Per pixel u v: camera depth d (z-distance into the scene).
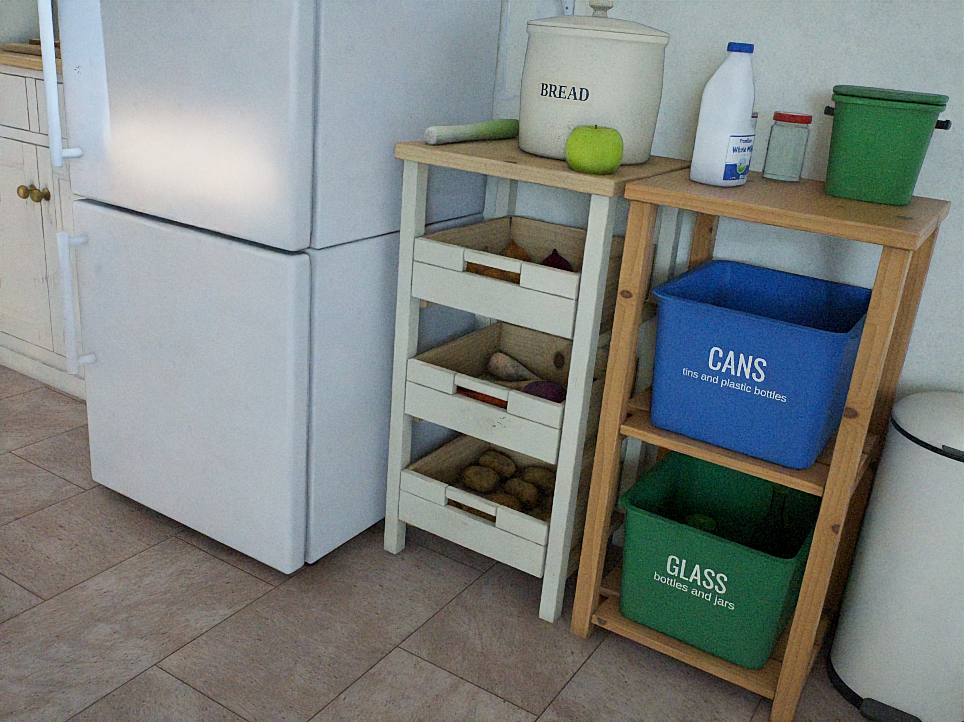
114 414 1.921
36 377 2.622
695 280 1.645
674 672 1.651
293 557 1.752
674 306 1.473
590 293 1.529
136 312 1.794
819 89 1.635
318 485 1.762
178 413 1.805
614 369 1.536
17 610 1.656
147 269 1.742
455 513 1.808
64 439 2.297
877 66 1.577
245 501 1.765
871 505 1.570
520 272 1.589
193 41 1.527
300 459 1.693
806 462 1.447
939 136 1.554
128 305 1.801
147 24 1.575
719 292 1.756
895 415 1.501
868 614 1.560
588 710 1.539
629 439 1.956
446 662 1.623
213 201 1.600
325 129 1.525
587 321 1.546
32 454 2.210
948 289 1.607
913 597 1.487
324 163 1.544
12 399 2.491
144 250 1.733
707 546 1.553
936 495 1.429
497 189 1.971
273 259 1.559
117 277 1.797
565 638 1.716
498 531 1.761
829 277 1.709
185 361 1.752
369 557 1.916
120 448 1.941
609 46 1.521
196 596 1.740
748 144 1.476
